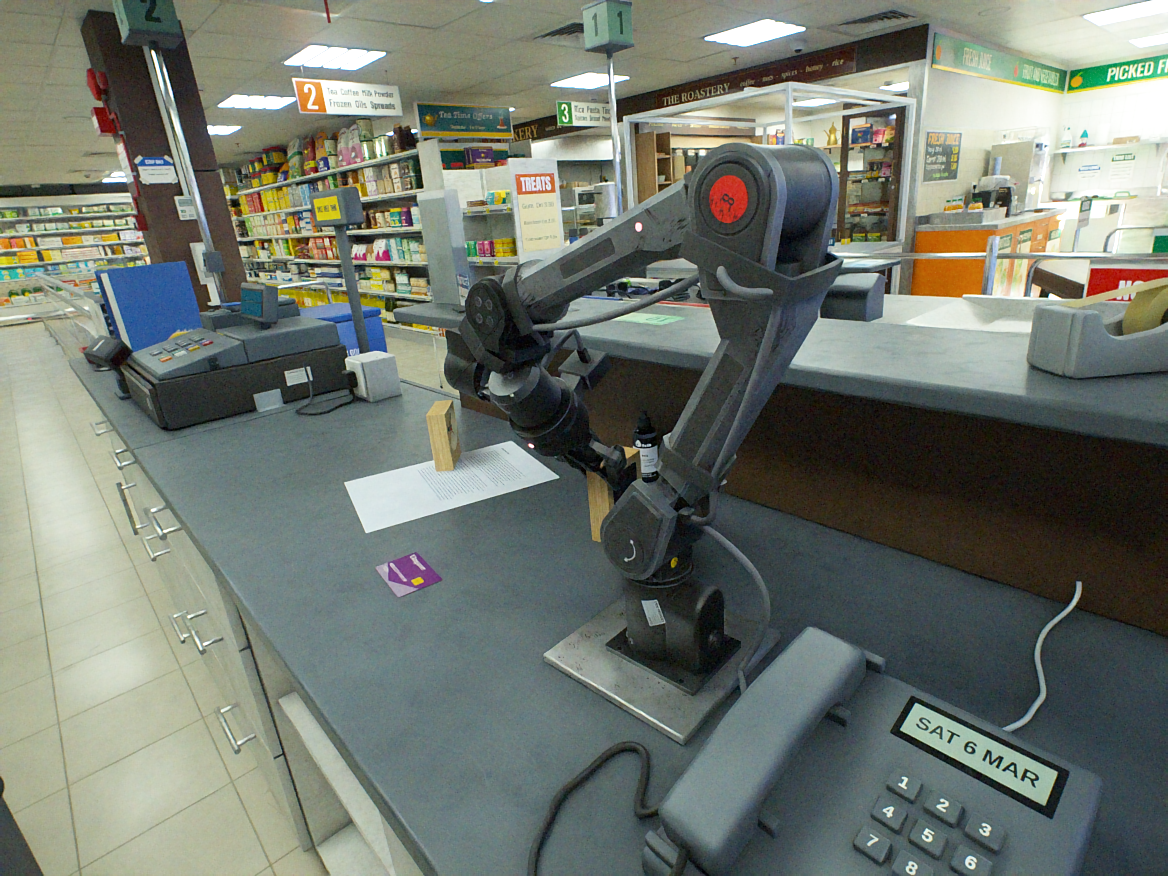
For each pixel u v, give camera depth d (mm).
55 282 6905
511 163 2971
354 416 1397
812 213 390
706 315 935
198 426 1415
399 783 477
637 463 812
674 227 420
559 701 544
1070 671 533
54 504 3292
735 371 421
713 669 547
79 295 5028
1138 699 499
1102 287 2694
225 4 3192
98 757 1645
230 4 3203
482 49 4466
